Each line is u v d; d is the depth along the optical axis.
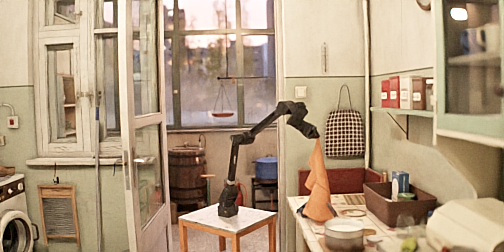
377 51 2.597
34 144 2.730
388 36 2.386
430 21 1.821
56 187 2.669
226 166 4.568
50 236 2.681
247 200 4.607
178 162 4.092
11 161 2.681
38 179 2.700
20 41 2.625
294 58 2.724
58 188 2.670
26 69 2.641
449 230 1.109
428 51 1.863
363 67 2.750
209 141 4.539
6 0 2.597
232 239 2.123
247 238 3.700
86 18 2.726
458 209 1.156
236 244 2.111
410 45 2.071
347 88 2.724
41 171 2.697
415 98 1.747
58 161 2.648
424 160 1.944
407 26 2.095
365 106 2.769
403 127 2.209
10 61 2.631
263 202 4.583
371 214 1.960
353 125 2.727
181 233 2.369
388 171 2.455
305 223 1.865
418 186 2.013
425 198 1.843
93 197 2.726
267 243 3.557
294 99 2.743
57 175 2.704
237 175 4.581
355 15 2.722
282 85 2.823
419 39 1.956
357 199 2.256
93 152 2.795
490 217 1.025
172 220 4.134
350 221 1.578
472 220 1.056
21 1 2.604
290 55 2.721
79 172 2.710
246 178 4.588
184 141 4.526
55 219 2.683
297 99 2.744
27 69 2.642
